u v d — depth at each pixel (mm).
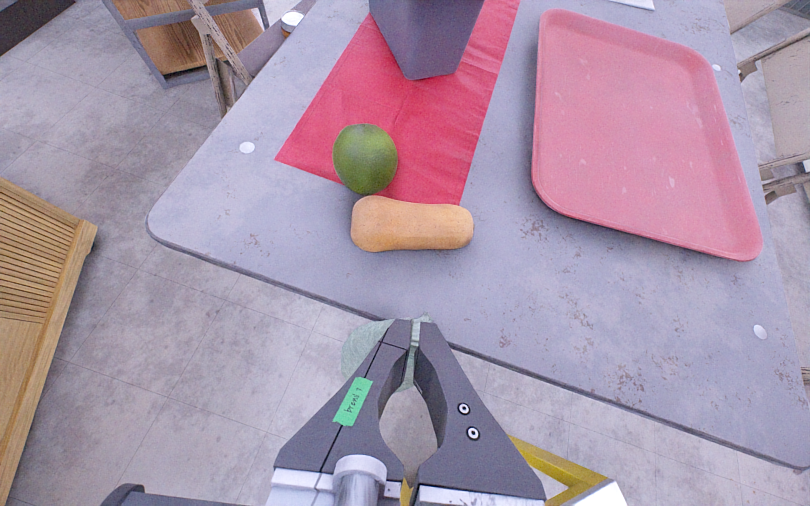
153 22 1065
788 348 358
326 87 408
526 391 1012
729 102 528
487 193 381
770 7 820
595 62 511
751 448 308
